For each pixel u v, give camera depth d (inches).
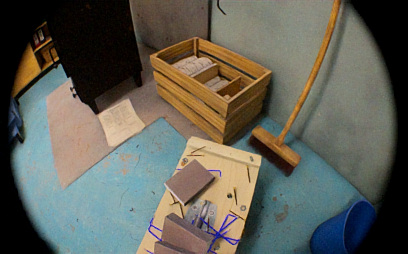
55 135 34.06
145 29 51.41
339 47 16.98
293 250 20.31
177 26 39.40
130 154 31.66
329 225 17.61
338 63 18.60
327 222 19.27
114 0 23.62
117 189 27.25
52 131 34.87
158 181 28.55
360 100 18.21
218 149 18.55
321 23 16.98
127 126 35.27
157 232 13.80
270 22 23.52
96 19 23.79
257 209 25.40
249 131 34.86
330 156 28.41
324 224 19.76
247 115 31.94
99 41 27.50
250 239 22.41
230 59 33.38
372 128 17.96
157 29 46.46
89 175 28.47
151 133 34.66
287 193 26.69
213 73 36.39
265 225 23.63
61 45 21.37
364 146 20.58
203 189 16.06
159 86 37.24
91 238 21.05
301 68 24.58
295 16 19.51
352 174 24.99
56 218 21.80
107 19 25.56
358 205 15.90
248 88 25.13
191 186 15.46
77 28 21.94
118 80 37.00
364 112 18.38
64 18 18.30
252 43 29.10
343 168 26.60
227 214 14.96
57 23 17.83
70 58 24.62
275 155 31.40
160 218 14.67
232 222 14.46
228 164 18.17
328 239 15.76
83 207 24.38
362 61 14.89
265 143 28.72
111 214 24.35
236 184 16.79
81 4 19.10
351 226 17.57
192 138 20.18
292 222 23.41
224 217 14.79
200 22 33.32
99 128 35.33
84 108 39.56
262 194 26.93
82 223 22.45
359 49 14.31
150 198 26.64
